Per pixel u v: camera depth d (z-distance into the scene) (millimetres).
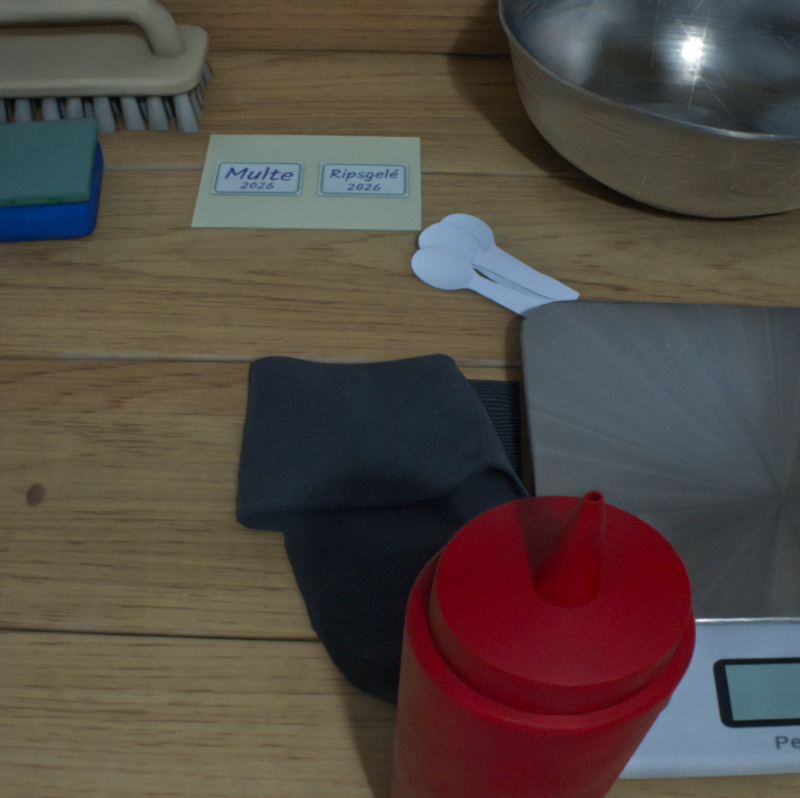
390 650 392
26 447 461
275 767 374
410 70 650
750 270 544
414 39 654
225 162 585
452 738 238
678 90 632
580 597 218
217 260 537
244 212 560
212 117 614
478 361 500
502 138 608
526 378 462
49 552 428
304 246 545
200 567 426
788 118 613
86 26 616
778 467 435
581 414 450
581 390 458
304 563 421
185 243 545
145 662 398
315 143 599
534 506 236
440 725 238
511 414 476
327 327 510
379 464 450
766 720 368
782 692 375
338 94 632
